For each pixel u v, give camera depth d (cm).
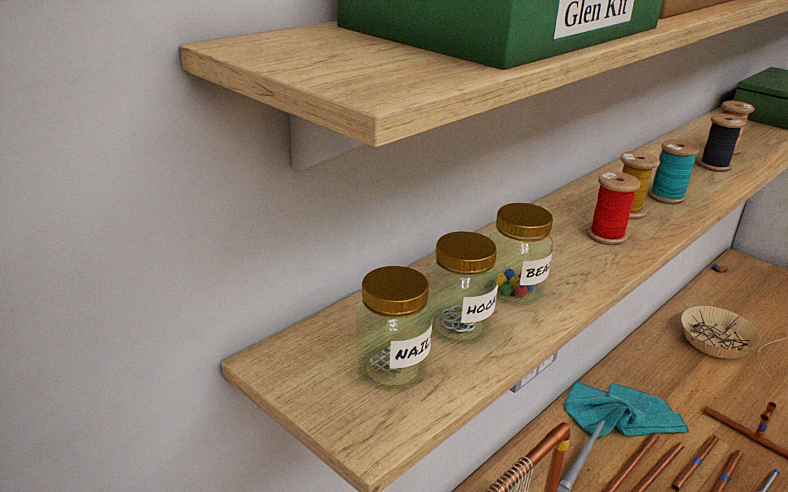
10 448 58.3
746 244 225.0
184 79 57.0
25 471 60.3
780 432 150.6
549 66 54.1
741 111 128.8
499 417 136.8
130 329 62.7
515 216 81.1
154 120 56.5
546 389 150.7
